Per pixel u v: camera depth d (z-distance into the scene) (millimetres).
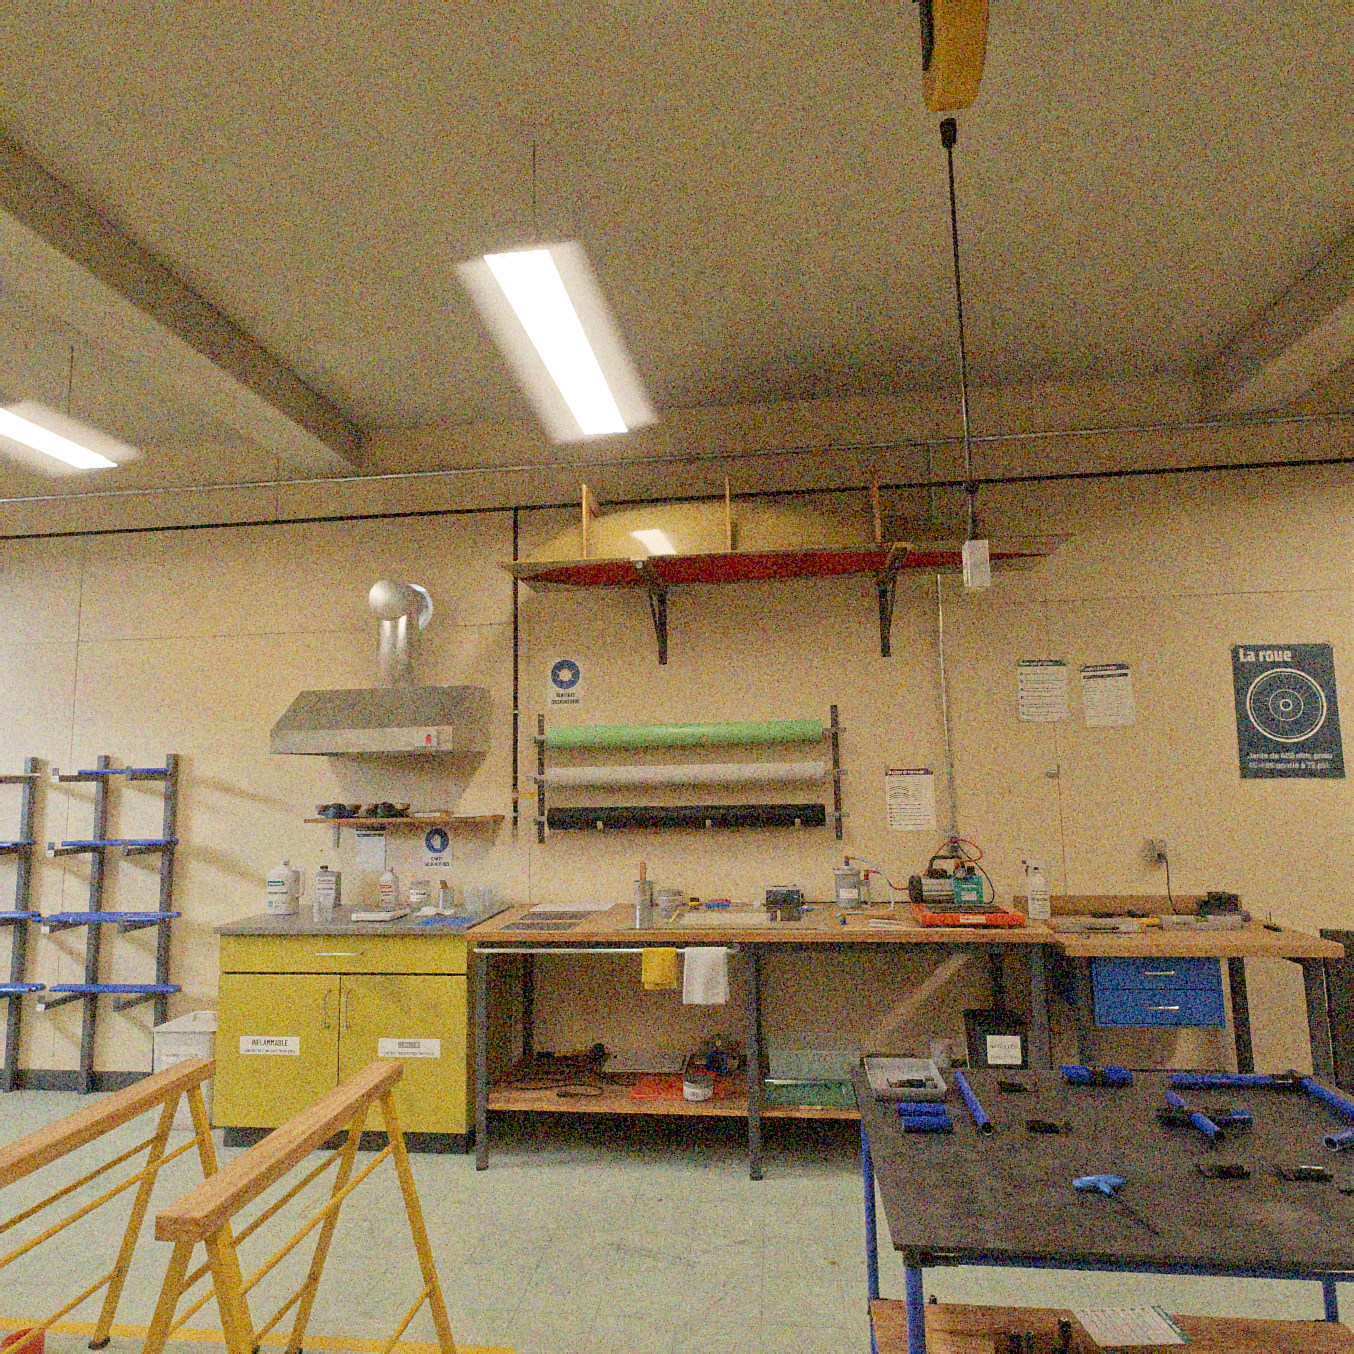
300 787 4387
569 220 2885
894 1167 1691
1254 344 3644
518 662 4324
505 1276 2649
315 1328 2414
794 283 3281
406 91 2332
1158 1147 1757
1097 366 4008
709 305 3423
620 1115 3894
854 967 3968
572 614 4319
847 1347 2290
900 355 3864
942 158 2628
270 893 3980
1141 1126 1861
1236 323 3643
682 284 3273
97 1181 3344
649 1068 3762
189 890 4396
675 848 4127
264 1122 3583
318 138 2496
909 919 3508
